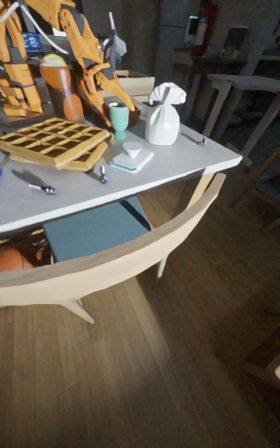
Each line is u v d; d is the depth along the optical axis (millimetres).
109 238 523
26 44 2073
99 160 294
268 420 551
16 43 321
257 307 794
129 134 385
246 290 849
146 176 264
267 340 597
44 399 563
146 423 536
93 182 247
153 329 715
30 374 603
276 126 2783
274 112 1334
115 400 568
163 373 620
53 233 527
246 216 1230
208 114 1796
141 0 2698
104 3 2881
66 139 280
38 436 510
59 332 694
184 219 195
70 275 146
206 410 561
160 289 834
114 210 612
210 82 1904
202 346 681
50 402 559
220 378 617
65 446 499
